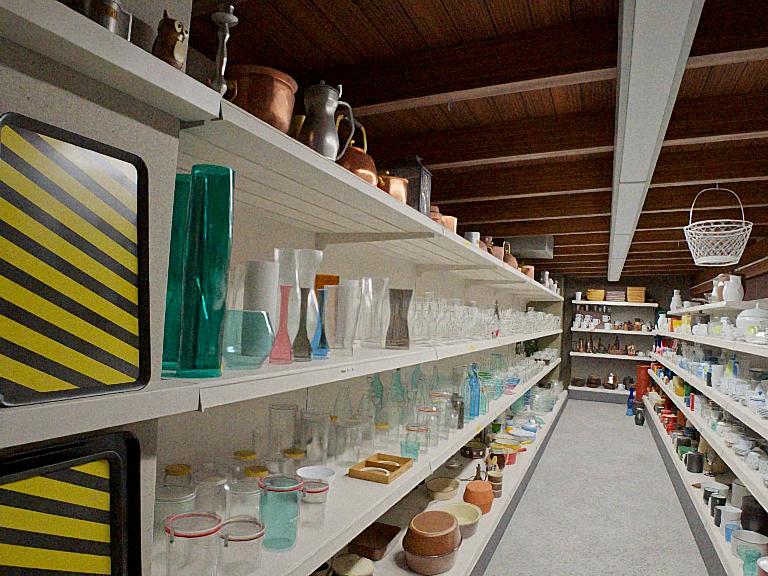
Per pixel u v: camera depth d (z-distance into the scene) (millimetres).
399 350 1893
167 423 1562
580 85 1930
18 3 566
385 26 1554
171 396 811
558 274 8297
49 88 682
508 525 3107
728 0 1352
